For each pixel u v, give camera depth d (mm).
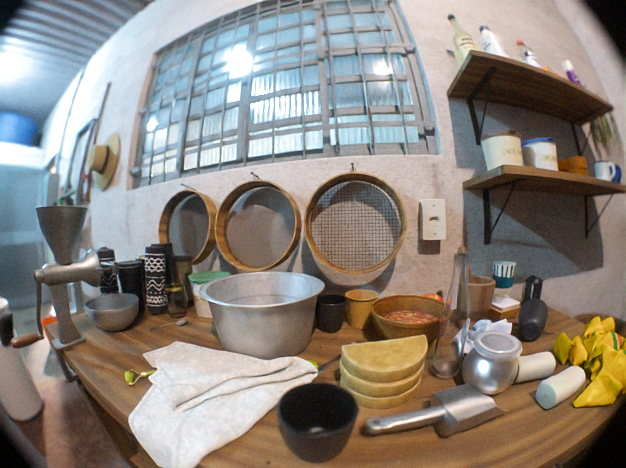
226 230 795
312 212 680
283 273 613
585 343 146
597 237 385
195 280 575
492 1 435
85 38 1011
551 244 485
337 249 695
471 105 554
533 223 512
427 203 585
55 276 276
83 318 428
